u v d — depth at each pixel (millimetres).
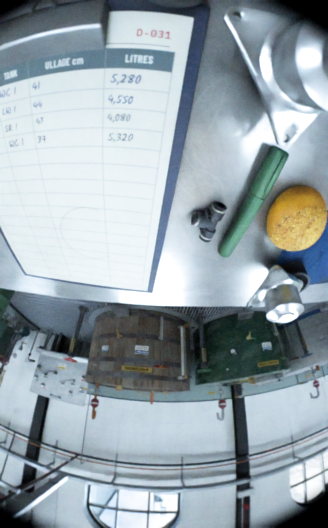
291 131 74
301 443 1663
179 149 120
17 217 169
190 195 154
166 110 97
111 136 112
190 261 218
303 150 105
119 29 53
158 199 153
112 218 170
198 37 57
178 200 158
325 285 248
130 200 155
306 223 123
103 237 189
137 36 58
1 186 138
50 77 74
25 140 108
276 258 205
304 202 117
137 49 65
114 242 194
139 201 156
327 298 285
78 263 224
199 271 232
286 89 52
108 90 86
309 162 111
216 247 199
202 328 2116
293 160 114
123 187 146
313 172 117
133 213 165
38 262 227
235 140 112
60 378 2563
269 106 68
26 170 129
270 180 116
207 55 67
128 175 137
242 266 220
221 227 178
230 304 295
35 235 189
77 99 89
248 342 1890
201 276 239
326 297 281
